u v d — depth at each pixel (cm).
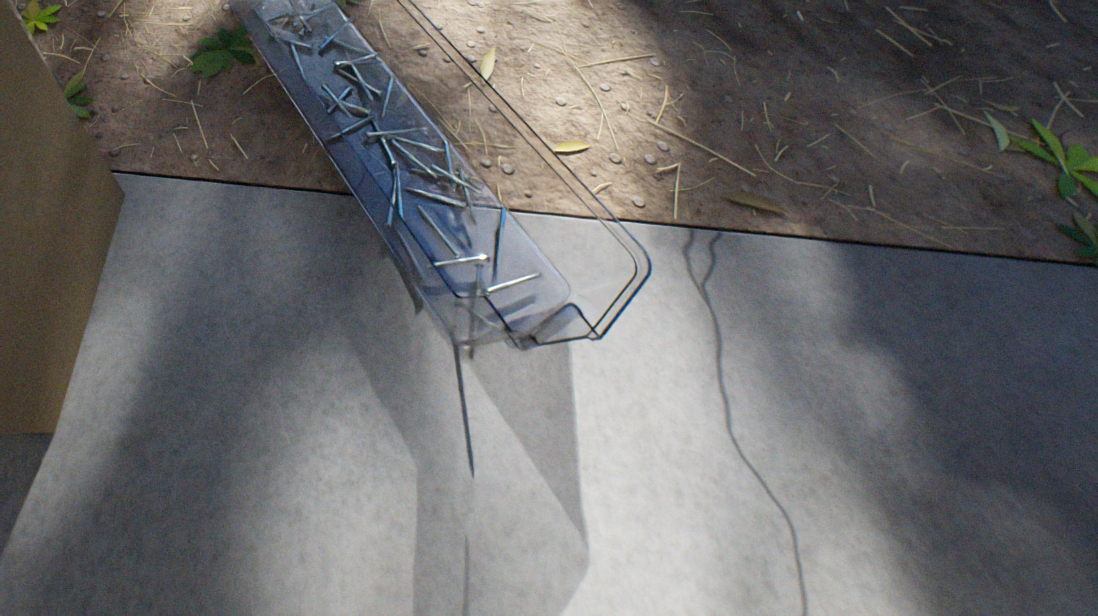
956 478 33.6
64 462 32.3
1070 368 37.7
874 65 54.5
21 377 28.1
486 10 57.1
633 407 35.2
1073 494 33.3
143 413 34.0
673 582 30.1
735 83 52.4
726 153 47.5
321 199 43.2
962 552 31.4
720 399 35.7
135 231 41.1
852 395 36.2
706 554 30.9
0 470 32.0
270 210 42.5
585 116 49.2
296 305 38.3
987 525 32.2
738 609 29.6
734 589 30.1
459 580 29.8
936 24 58.6
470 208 41.9
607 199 44.4
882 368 37.3
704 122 49.4
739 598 29.8
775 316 39.1
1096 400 36.6
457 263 39.3
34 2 55.0
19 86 25.1
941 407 35.9
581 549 30.8
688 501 32.4
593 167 46.1
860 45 56.2
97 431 33.3
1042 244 43.5
